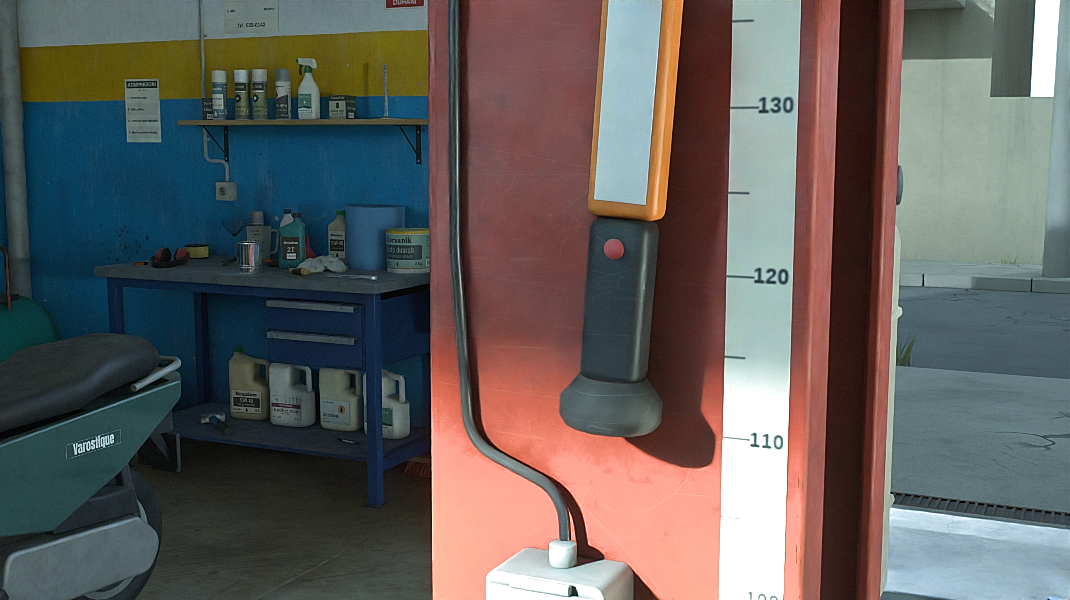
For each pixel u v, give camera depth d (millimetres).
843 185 980
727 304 733
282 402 5254
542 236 780
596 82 753
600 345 715
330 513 4644
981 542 4330
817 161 704
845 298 990
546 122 770
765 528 740
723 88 719
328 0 5258
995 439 5844
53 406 3130
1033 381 7270
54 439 3149
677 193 739
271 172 5492
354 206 5069
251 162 5532
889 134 924
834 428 1006
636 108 687
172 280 4969
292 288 4720
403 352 4923
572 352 781
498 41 777
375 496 4718
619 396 707
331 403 5184
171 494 4888
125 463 3385
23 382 3147
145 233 5846
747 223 722
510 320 797
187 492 4916
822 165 715
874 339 942
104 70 5835
